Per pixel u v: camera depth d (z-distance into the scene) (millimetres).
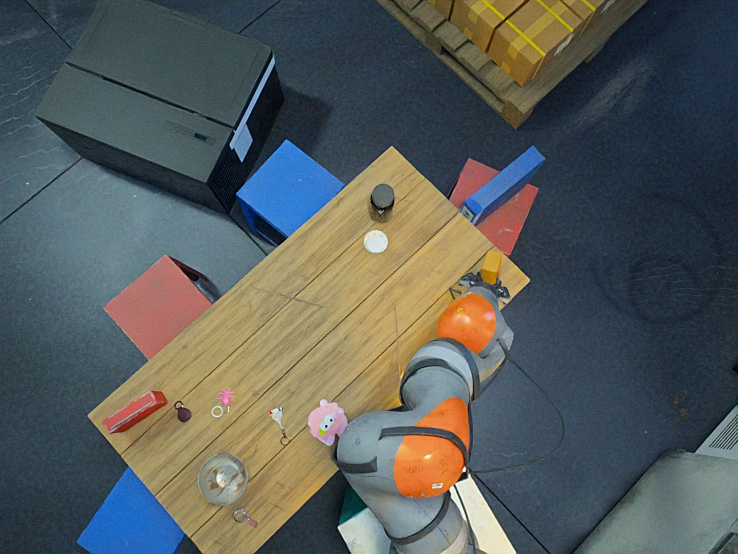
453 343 1068
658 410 2301
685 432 2284
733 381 2330
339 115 2547
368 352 1602
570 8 2331
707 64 2630
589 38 2490
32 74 2564
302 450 1544
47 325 2331
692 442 2277
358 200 1695
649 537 1828
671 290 2405
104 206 2440
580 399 2305
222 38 2197
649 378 2327
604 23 2506
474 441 2264
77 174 2469
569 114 2566
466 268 1657
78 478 2210
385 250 1664
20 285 2364
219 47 2189
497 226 1979
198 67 2170
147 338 1878
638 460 2259
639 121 2565
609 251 2436
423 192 1703
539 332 2359
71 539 2164
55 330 2327
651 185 2502
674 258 2434
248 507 1511
